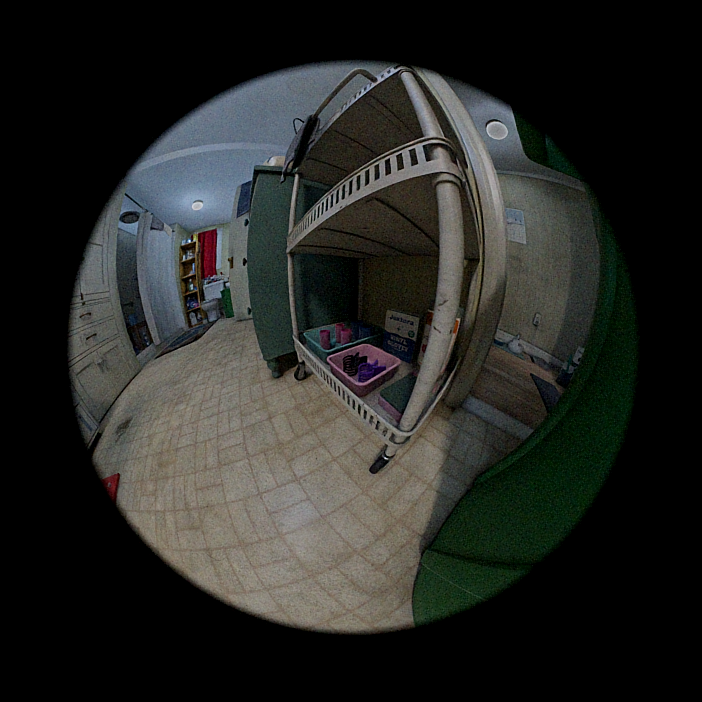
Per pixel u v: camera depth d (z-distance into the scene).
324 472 0.211
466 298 0.273
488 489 0.064
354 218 0.139
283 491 0.151
